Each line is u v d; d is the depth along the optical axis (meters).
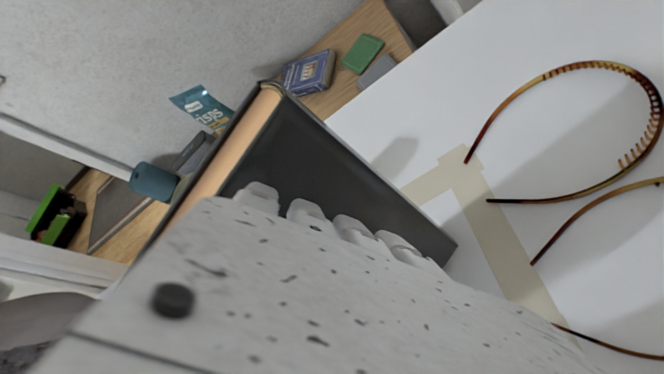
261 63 1.201
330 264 0.066
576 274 0.280
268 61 1.201
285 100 0.174
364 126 0.469
